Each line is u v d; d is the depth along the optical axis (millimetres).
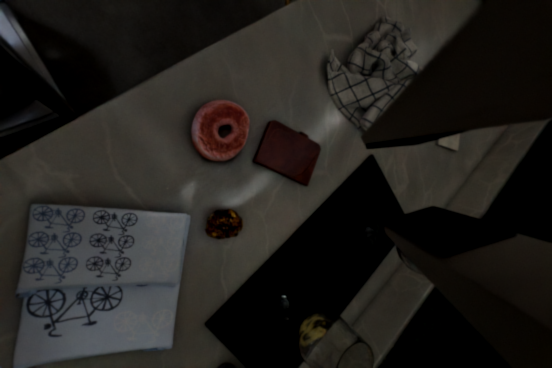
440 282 66
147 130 403
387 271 635
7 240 335
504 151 783
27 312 338
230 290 465
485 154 816
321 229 537
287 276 509
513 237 65
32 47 941
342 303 571
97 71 1144
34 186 345
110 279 372
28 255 329
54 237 342
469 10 766
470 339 458
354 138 582
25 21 1037
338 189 556
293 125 515
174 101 419
